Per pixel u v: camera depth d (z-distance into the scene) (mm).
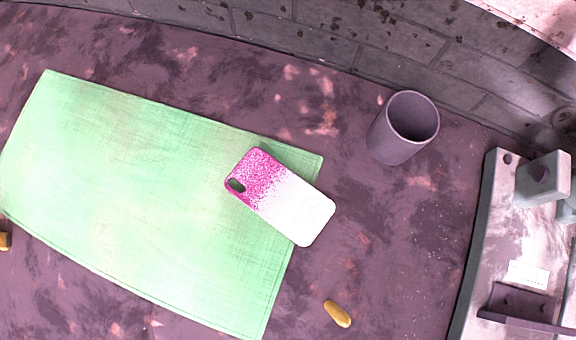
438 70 445
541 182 357
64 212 438
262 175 455
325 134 493
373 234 453
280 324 414
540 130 462
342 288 431
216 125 486
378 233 454
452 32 364
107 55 524
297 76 519
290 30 481
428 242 452
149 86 507
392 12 374
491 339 366
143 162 466
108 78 510
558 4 248
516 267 394
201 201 453
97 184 453
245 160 460
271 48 545
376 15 390
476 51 376
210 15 501
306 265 438
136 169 462
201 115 495
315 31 464
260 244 440
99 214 441
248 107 501
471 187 478
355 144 490
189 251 433
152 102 494
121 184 455
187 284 420
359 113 505
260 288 423
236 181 463
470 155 493
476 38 355
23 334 380
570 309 375
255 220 449
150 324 405
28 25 549
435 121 405
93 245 427
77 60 520
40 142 468
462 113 521
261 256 435
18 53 527
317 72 523
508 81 398
